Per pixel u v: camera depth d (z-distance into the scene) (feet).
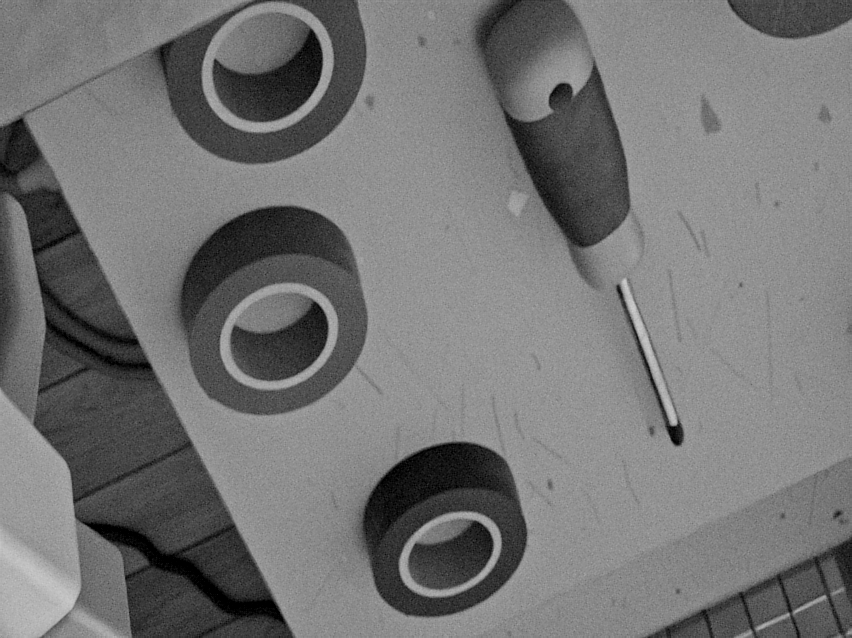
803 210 2.313
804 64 2.173
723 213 2.284
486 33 2.040
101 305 6.260
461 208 2.180
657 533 2.619
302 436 2.340
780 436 2.558
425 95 2.070
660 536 2.624
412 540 2.403
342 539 2.471
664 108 2.163
